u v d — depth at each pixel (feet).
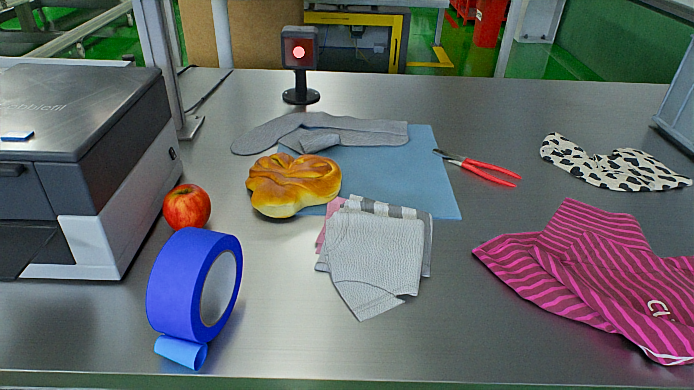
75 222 1.608
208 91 3.442
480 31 13.934
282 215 2.126
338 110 3.237
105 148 1.633
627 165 2.676
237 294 1.710
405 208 2.135
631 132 3.105
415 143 2.833
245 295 1.769
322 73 3.852
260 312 1.702
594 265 1.944
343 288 1.796
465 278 1.887
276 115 3.132
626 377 1.525
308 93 3.357
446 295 1.805
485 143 2.895
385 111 3.250
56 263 1.727
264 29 6.107
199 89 3.469
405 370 1.519
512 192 2.436
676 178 2.534
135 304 1.712
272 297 1.765
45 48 10.470
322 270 1.888
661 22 9.983
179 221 1.960
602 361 1.574
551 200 2.386
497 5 13.419
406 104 3.367
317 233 2.096
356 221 2.035
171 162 2.284
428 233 2.052
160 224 2.110
